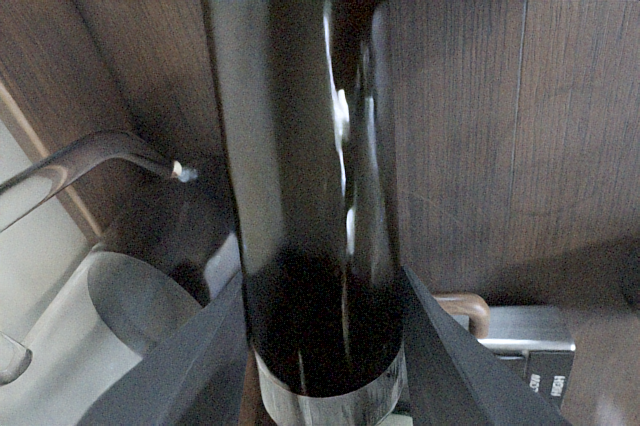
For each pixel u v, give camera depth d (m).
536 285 0.232
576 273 0.219
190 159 0.254
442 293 0.217
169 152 0.255
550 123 0.175
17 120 0.174
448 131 0.191
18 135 0.180
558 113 0.171
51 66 0.191
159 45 0.210
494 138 0.186
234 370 0.104
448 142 0.194
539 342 0.209
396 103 0.190
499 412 0.066
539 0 0.149
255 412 0.376
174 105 0.231
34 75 0.182
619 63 0.154
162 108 0.235
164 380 0.071
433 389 0.092
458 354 0.081
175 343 0.082
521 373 0.218
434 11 0.162
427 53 0.172
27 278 0.202
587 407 0.286
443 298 0.214
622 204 0.187
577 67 0.159
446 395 0.083
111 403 0.066
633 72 0.154
